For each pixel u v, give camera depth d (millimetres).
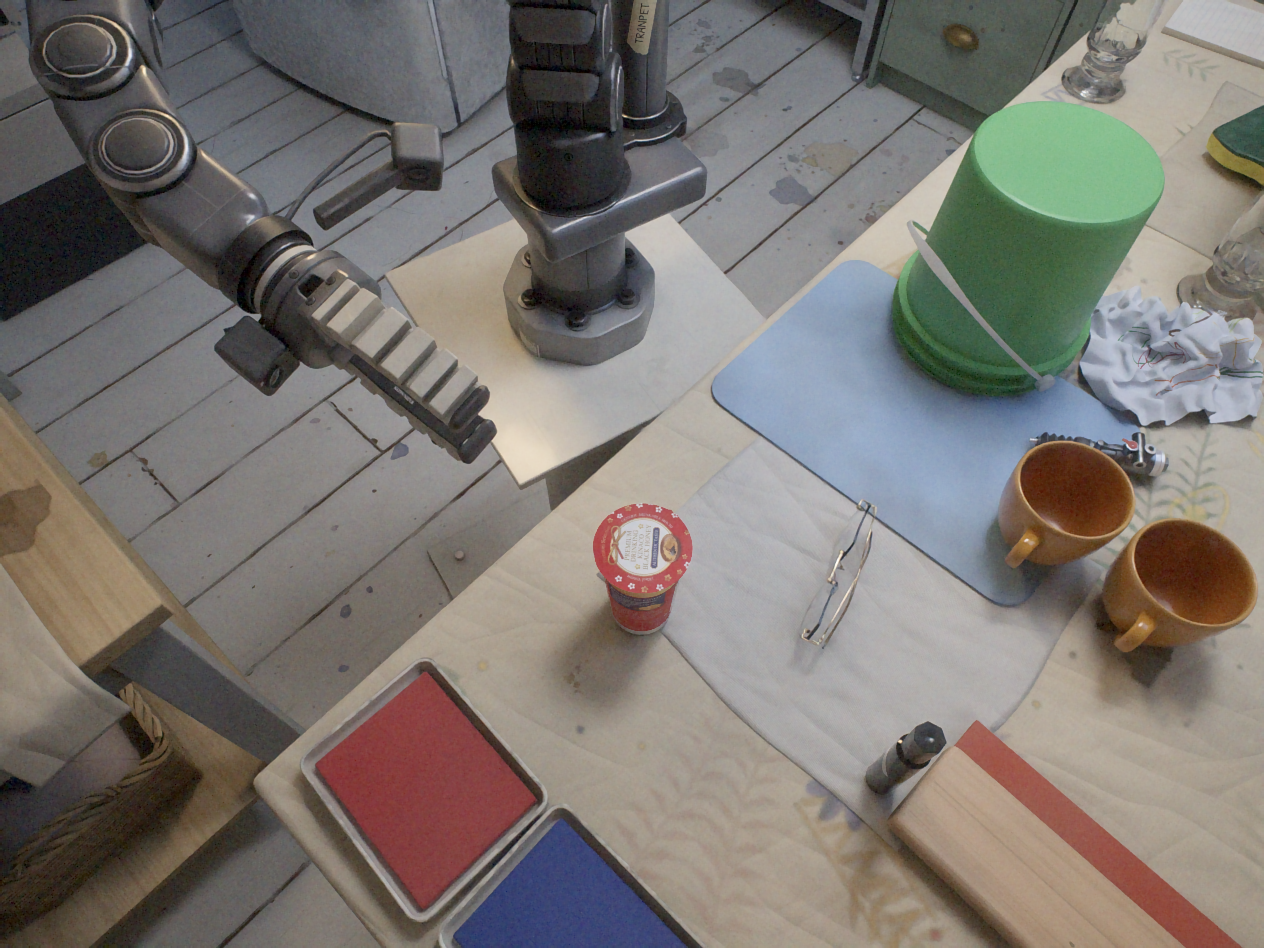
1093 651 679
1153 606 616
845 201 2216
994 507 742
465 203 2214
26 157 1820
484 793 614
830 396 803
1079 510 713
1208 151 986
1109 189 656
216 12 2654
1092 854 586
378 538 1715
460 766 623
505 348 941
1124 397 803
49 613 803
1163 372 798
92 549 837
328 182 2254
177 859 1227
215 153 2314
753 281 2072
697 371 925
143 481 1784
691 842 607
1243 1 1142
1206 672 670
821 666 672
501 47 2314
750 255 2117
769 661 674
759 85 2470
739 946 574
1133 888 575
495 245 1022
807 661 675
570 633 687
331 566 1684
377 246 2134
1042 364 773
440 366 349
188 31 2602
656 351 939
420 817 605
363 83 2257
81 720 790
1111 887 570
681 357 935
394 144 410
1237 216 931
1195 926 564
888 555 722
